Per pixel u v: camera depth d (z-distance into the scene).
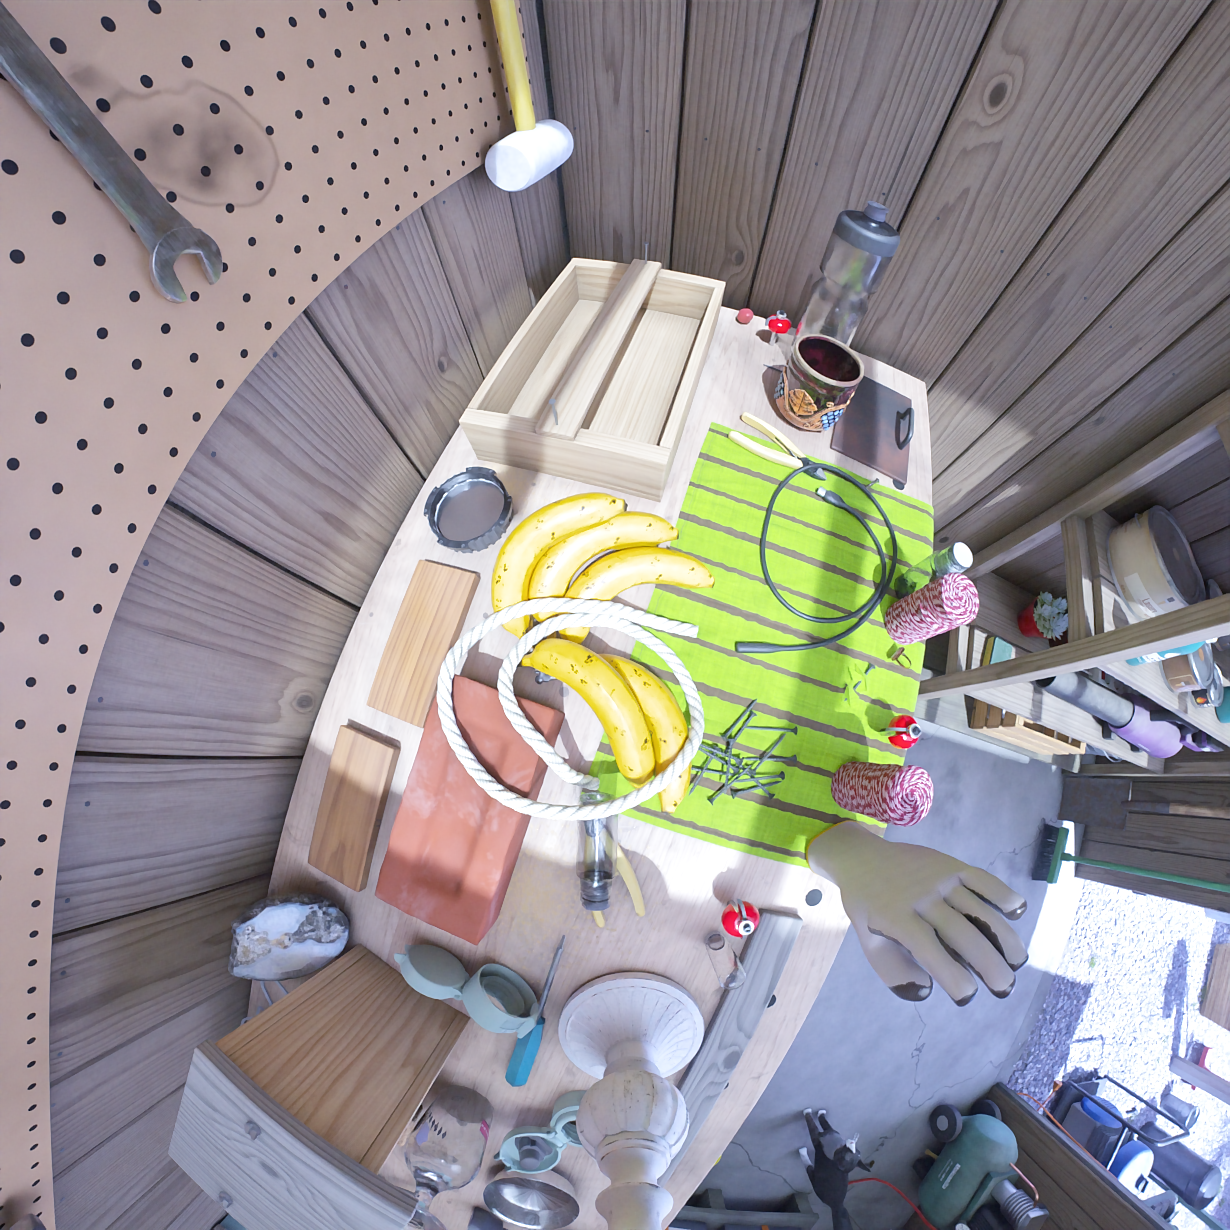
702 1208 0.610
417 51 0.130
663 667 0.391
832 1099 0.804
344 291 0.242
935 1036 0.837
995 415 0.483
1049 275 0.256
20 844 0.085
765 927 0.310
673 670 0.383
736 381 0.484
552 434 0.376
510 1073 0.266
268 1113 0.102
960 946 0.139
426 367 0.382
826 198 0.327
